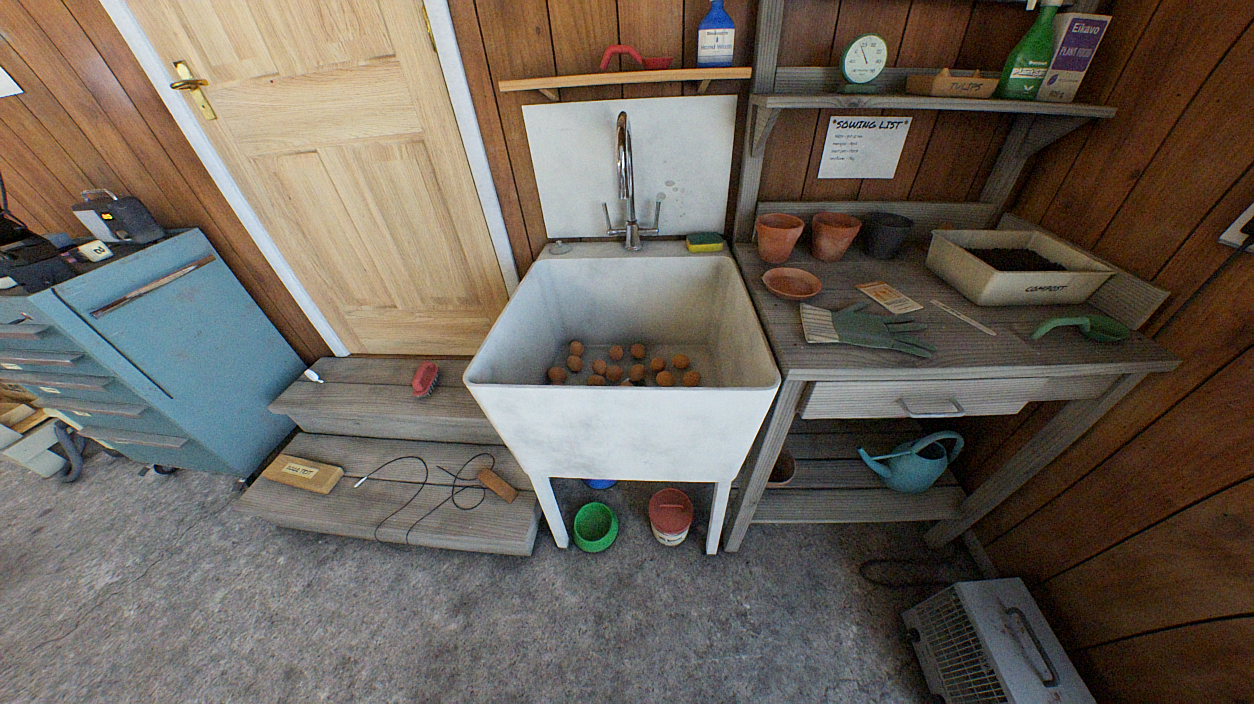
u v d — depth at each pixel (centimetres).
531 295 90.9
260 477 115.8
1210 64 47.7
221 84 83.5
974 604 66.9
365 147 92.9
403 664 86.8
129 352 89.8
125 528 115.2
